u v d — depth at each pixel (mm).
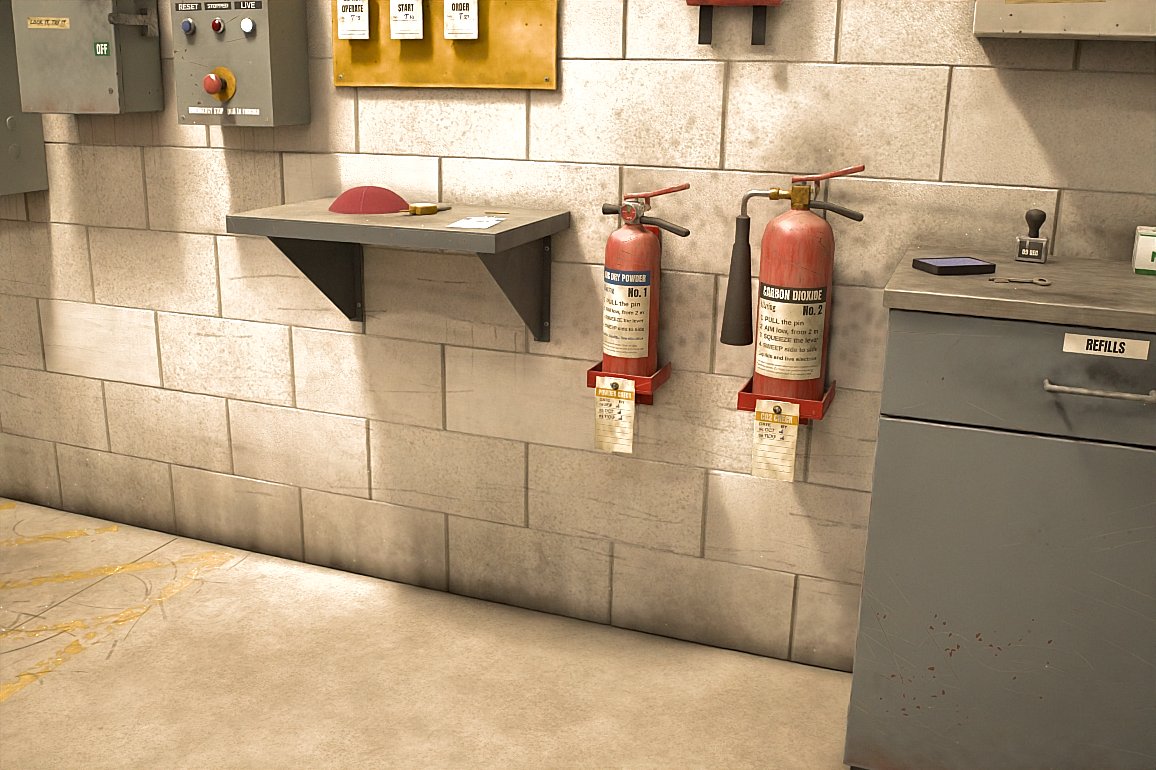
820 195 2024
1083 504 1544
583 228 2214
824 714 2097
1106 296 1540
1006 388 1544
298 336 2544
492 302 2334
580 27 2110
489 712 2092
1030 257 1807
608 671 2244
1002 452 1568
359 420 2541
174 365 2710
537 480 2404
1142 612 1549
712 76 2041
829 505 2169
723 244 2116
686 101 2072
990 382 1550
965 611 1648
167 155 2555
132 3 2385
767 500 2216
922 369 1581
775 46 1985
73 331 2810
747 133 2044
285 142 2425
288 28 2270
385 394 2495
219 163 2506
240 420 2674
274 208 2201
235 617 2436
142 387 2769
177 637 2343
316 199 2358
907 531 1651
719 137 2065
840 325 2071
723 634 2329
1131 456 1503
